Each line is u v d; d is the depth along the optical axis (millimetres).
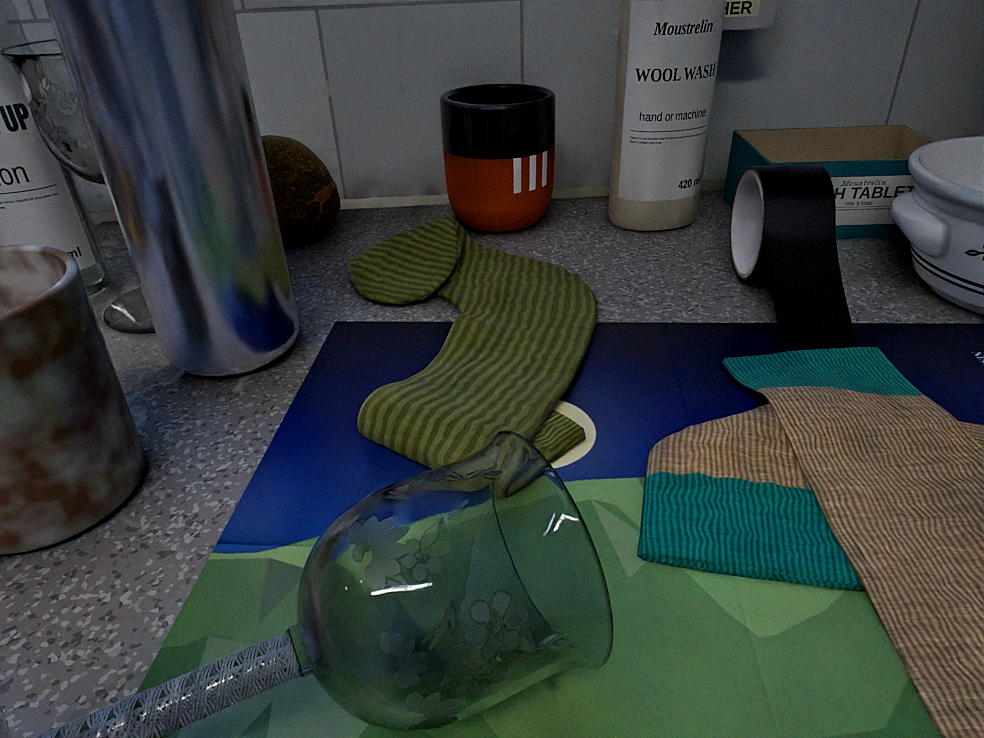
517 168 478
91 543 265
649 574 242
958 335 369
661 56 443
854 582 232
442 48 519
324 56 518
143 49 270
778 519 257
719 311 403
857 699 201
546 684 208
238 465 301
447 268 434
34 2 491
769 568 238
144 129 285
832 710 198
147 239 313
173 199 302
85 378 252
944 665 205
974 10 521
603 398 332
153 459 307
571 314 393
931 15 522
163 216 305
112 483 272
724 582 238
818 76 542
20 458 240
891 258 455
